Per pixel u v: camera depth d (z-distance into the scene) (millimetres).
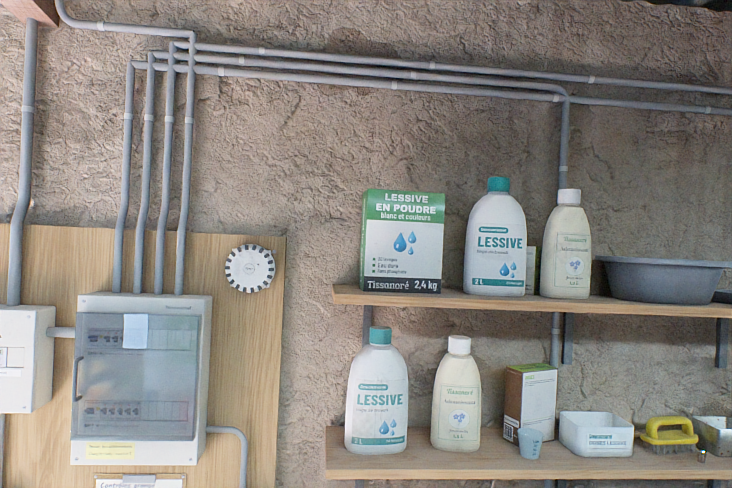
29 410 1069
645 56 1318
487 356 1280
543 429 1186
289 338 1228
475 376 1116
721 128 1345
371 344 1104
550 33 1293
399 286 1082
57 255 1153
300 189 1228
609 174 1314
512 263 1107
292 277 1231
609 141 1309
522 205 1287
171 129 1175
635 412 1321
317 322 1236
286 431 1235
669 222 1330
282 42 1223
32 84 1142
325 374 1246
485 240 1107
